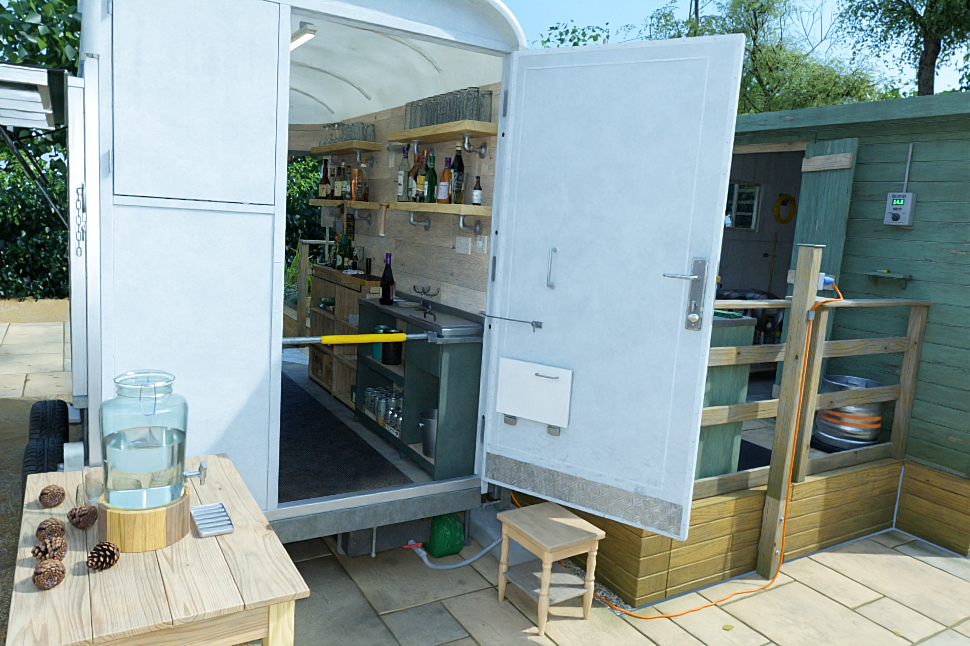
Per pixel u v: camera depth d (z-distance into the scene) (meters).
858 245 4.556
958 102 3.874
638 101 2.790
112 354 2.491
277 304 2.766
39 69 2.331
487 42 3.059
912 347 4.197
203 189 2.556
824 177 4.618
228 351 2.703
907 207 4.228
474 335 3.369
